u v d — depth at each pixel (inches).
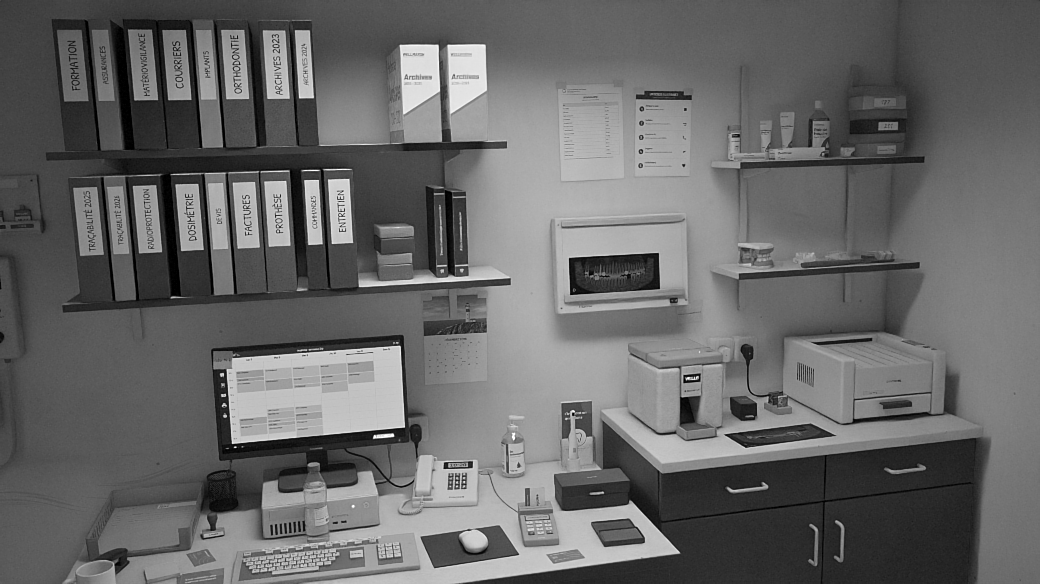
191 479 107.43
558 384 116.48
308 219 94.39
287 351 100.11
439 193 100.34
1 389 101.06
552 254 112.80
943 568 109.82
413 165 107.99
